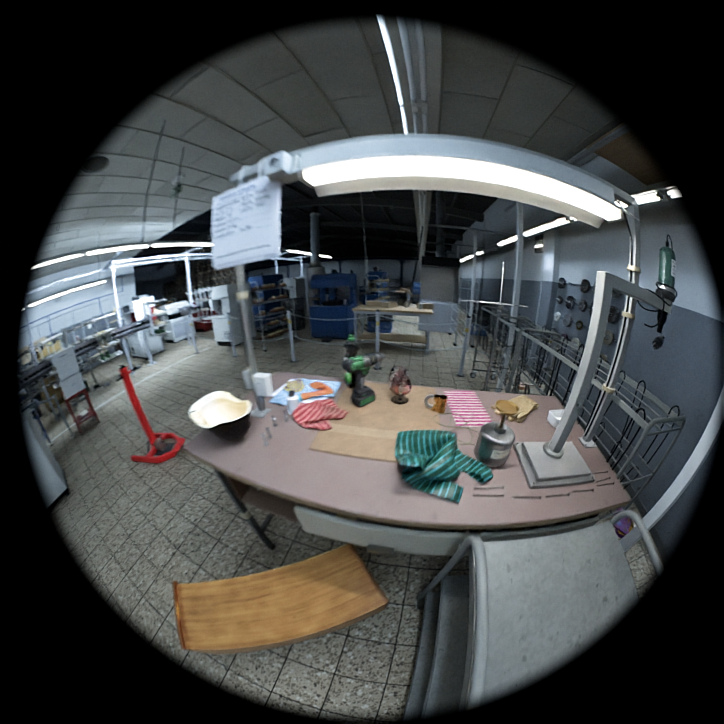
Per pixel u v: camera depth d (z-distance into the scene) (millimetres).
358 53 532
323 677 329
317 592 513
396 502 541
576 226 1901
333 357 4272
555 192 389
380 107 1348
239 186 537
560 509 422
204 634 231
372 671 383
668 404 728
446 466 581
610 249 1366
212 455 647
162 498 1142
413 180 546
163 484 1273
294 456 696
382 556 1063
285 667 347
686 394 528
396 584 884
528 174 380
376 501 546
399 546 573
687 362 531
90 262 2749
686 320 512
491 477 582
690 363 497
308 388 1142
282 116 1329
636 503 808
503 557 366
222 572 794
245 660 317
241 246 629
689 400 488
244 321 767
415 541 542
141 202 1895
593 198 333
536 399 1011
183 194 2430
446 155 372
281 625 367
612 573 179
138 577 461
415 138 392
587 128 619
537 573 294
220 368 3757
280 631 345
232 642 248
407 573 947
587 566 244
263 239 608
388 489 584
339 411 929
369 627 635
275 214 568
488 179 443
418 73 388
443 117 1415
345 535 603
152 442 1538
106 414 1918
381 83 945
